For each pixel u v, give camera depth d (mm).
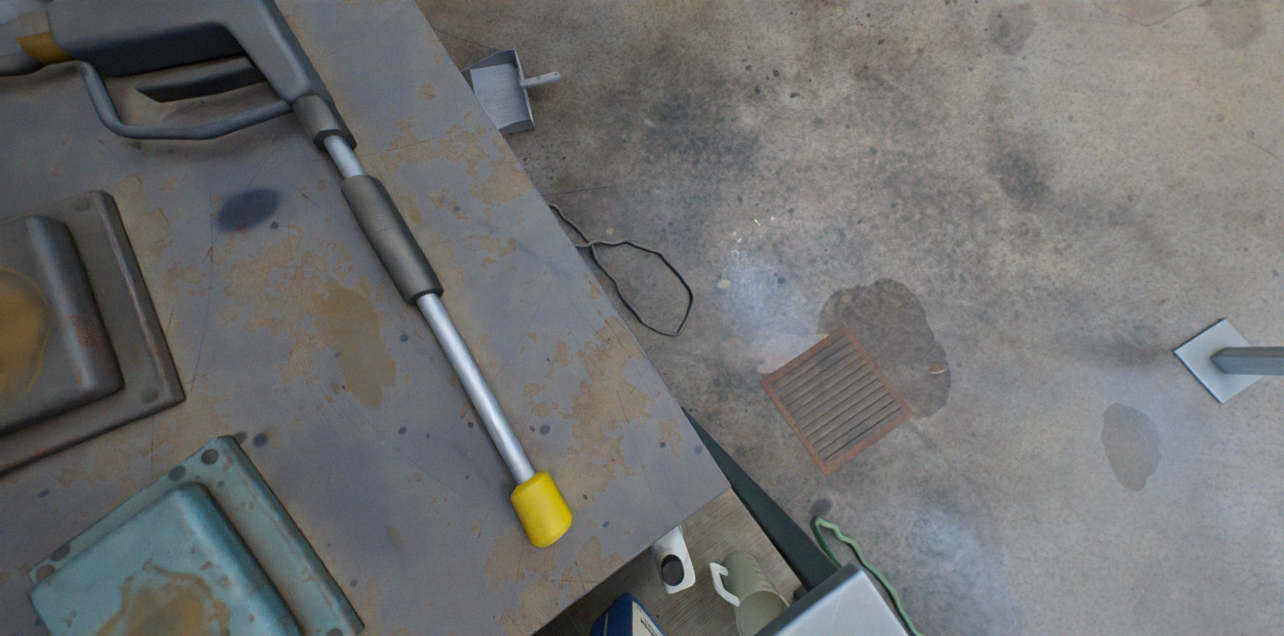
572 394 321
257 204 335
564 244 336
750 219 1177
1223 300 1169
